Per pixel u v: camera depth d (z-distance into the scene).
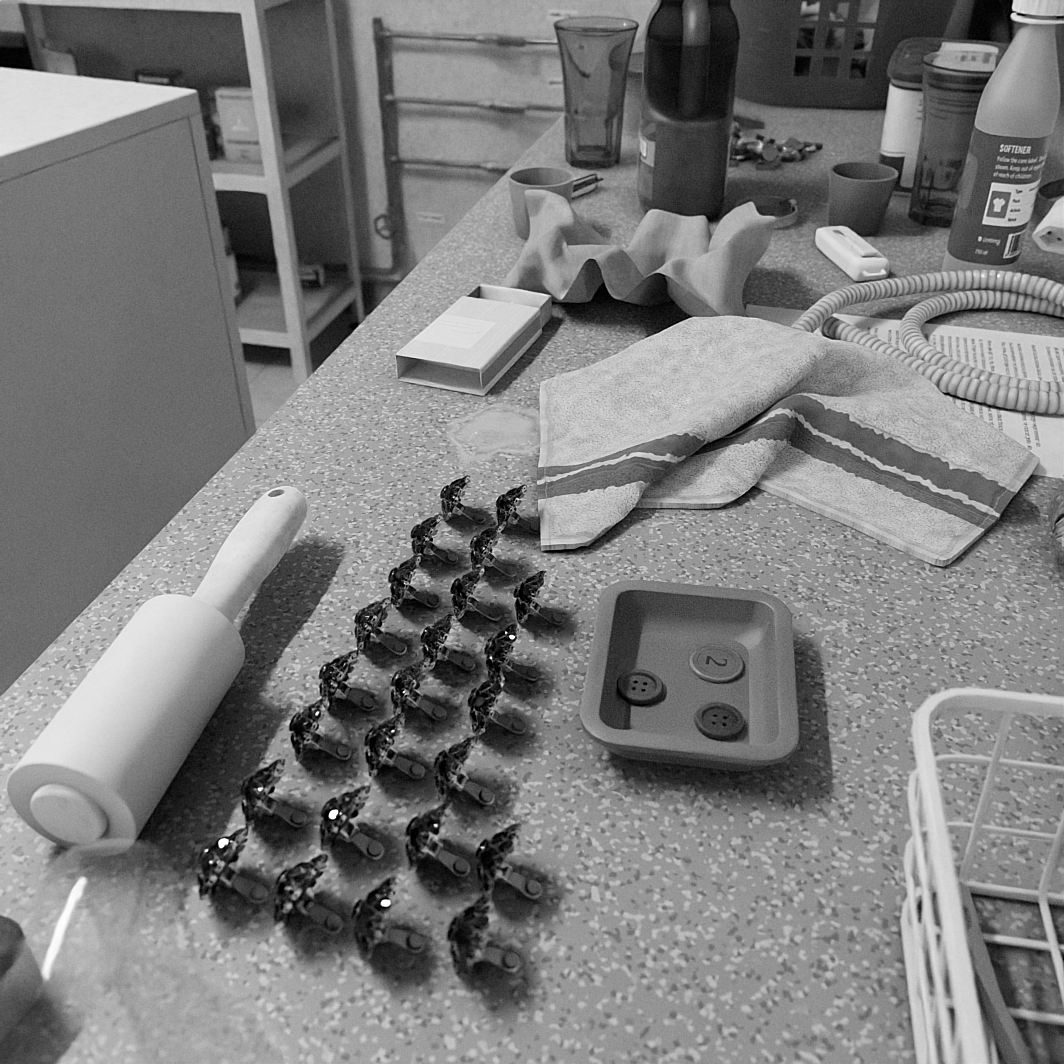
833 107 1.352
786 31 1.300
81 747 0.391
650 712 0.469
